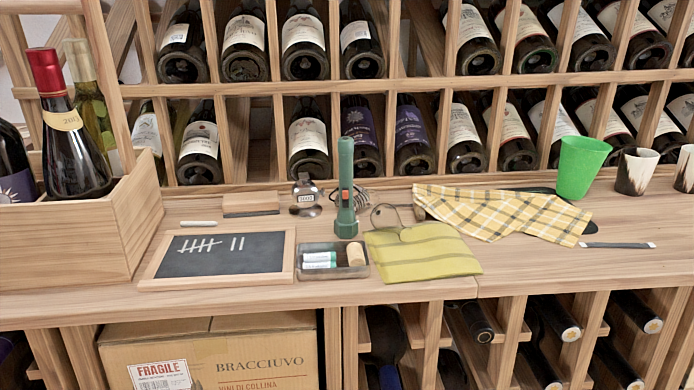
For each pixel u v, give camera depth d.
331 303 0.646
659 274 0.678
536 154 0.924
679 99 1.044
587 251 0.730
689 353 0.790
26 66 0.789
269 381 0.744
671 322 0.755
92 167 0.621
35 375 0.690
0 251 0.623
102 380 0.724
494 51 0.825
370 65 0.847
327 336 0.705
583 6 1.097
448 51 0.837
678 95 1.050
